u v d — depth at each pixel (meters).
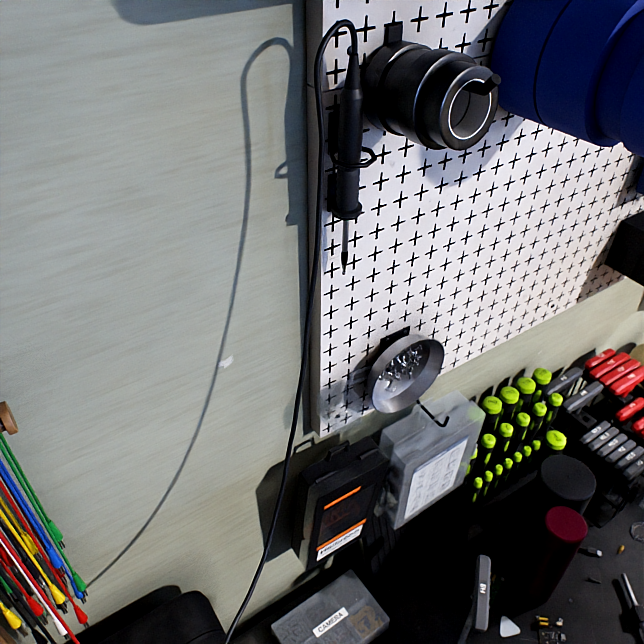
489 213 0.629
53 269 0.411
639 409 1.056
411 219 0.563
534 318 0.834
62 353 0.453
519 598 0.920
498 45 0.483
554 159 0.641
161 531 0.655
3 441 0.438
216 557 0.754
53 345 0.445
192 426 0.586
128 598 0.693
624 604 0.914
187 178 0.430
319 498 0.652
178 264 0.468
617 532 1.007
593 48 0.421
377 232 0.577
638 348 1.154
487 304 0.737
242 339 0.556
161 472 0.599
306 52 0.427
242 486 0.696
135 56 0.363
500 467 0.870
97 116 0.370
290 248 0.526
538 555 0.841
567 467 0.864
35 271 0.404
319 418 0.670
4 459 0.479
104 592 0.659
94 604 0.661
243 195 0.466
